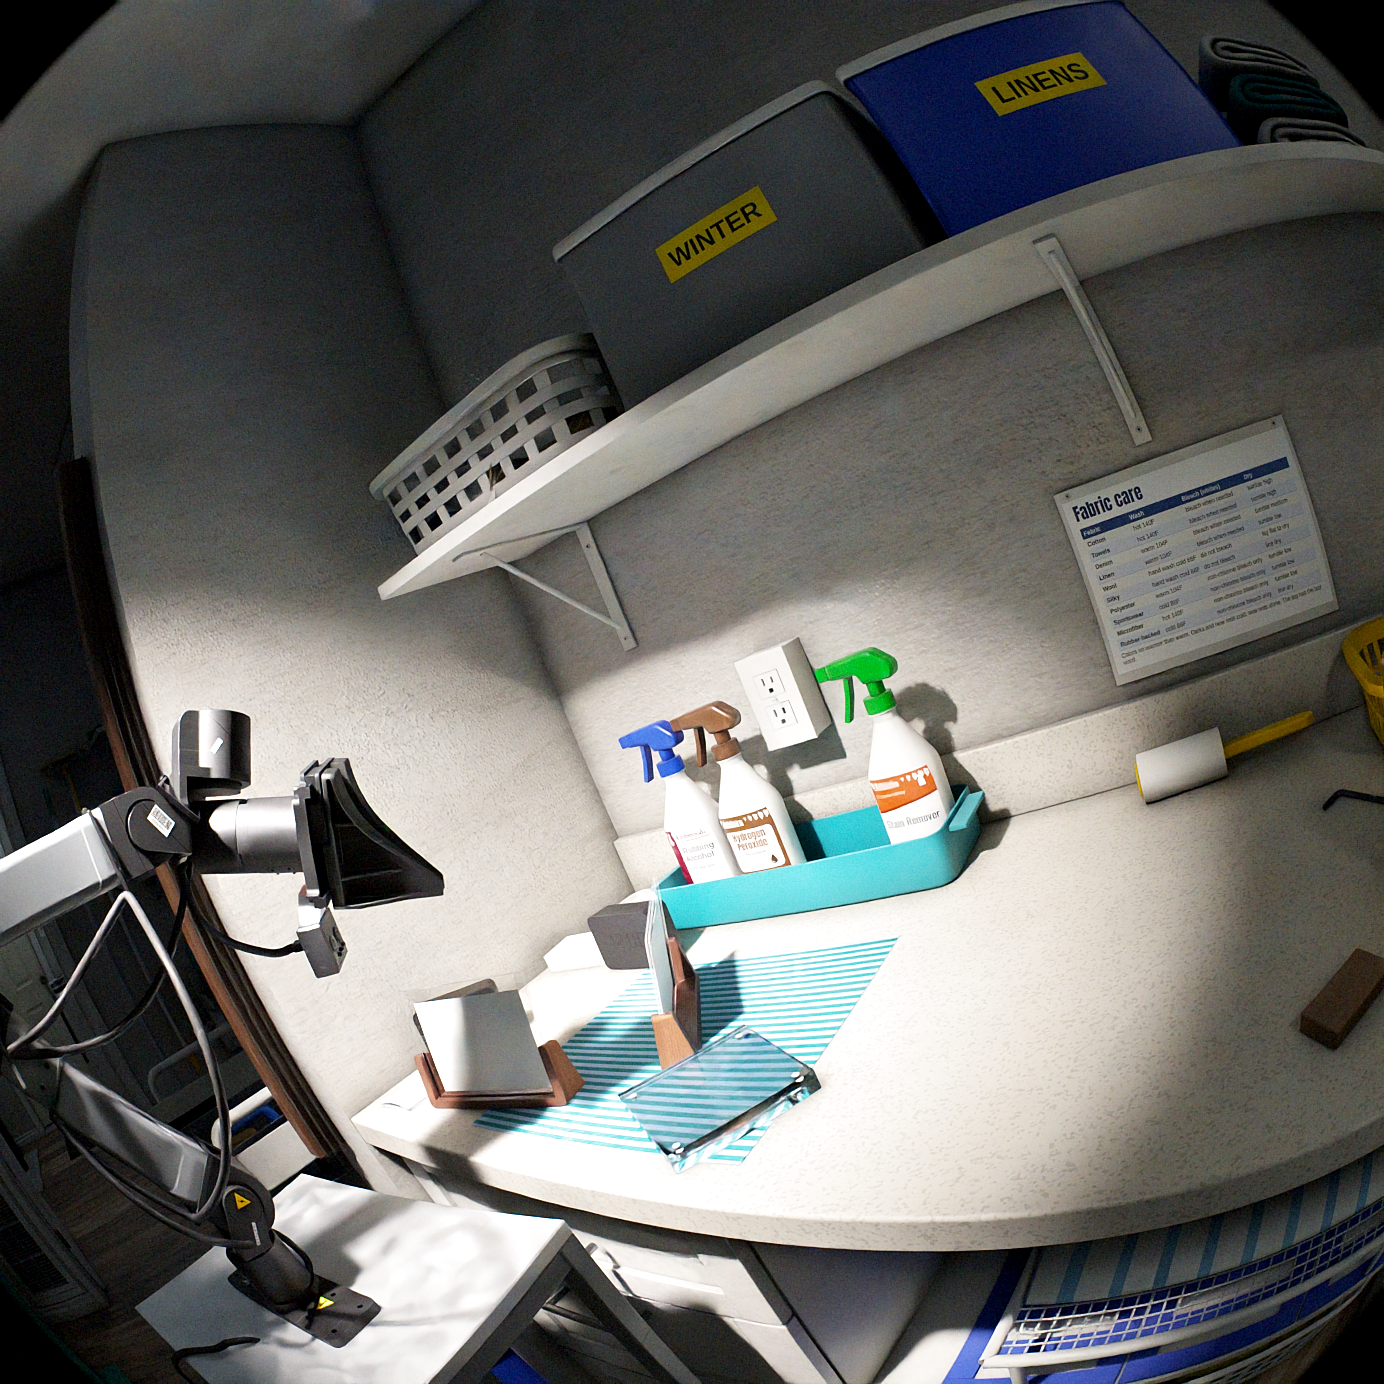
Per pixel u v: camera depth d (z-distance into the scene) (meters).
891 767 0.881
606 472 0.872
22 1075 0.323
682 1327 0.640
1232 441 0.663
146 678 0.754
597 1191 0.545
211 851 0.528
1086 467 0.774
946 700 0.944
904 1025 0.611
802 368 0.746
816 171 0.577
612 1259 0.660
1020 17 0.410
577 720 1.259
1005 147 0.486
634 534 1.105
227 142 0.899
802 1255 0.592
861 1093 0.545
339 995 0.853
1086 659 0.838
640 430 0.747
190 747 0.536
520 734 1.188
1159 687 0.797
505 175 1.026
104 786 2.242
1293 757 0.647
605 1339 0.780
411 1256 0.510
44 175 0.560
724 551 1.042
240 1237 0.412
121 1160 0.373
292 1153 0.861
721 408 0.791
